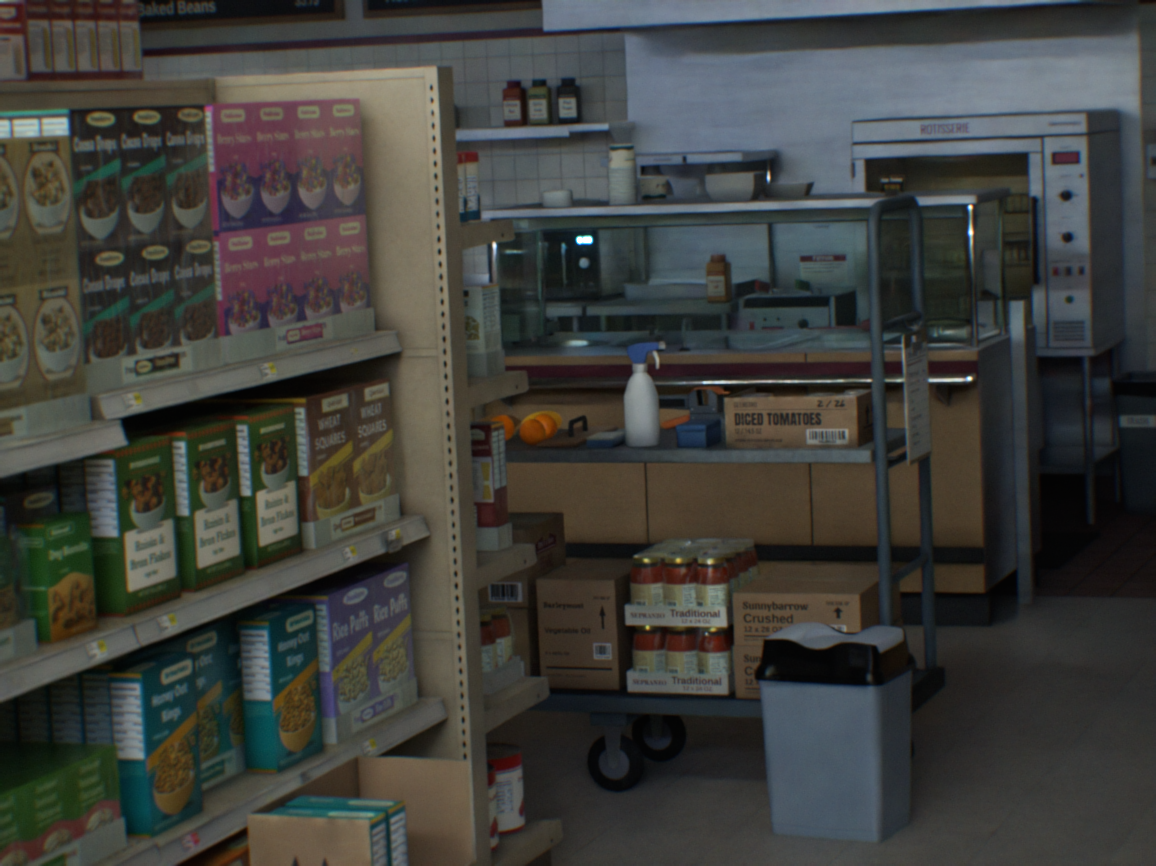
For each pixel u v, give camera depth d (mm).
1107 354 12200
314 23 13276
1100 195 11638
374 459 5947
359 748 5730
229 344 5439
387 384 6006
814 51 12477
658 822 7197
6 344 4655
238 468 5382
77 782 4810
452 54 13054
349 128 5937
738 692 7344
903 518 9562
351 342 5843
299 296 5722
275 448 5526
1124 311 12124
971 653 9133
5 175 4654
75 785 4804
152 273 5169
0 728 5169
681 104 12708
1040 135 11475
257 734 5492
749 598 7306
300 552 5626
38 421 4736
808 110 12516
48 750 4910
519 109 12721
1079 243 11451
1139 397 11743
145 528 5062
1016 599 10039
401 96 6003
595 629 7518
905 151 11646
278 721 5492
